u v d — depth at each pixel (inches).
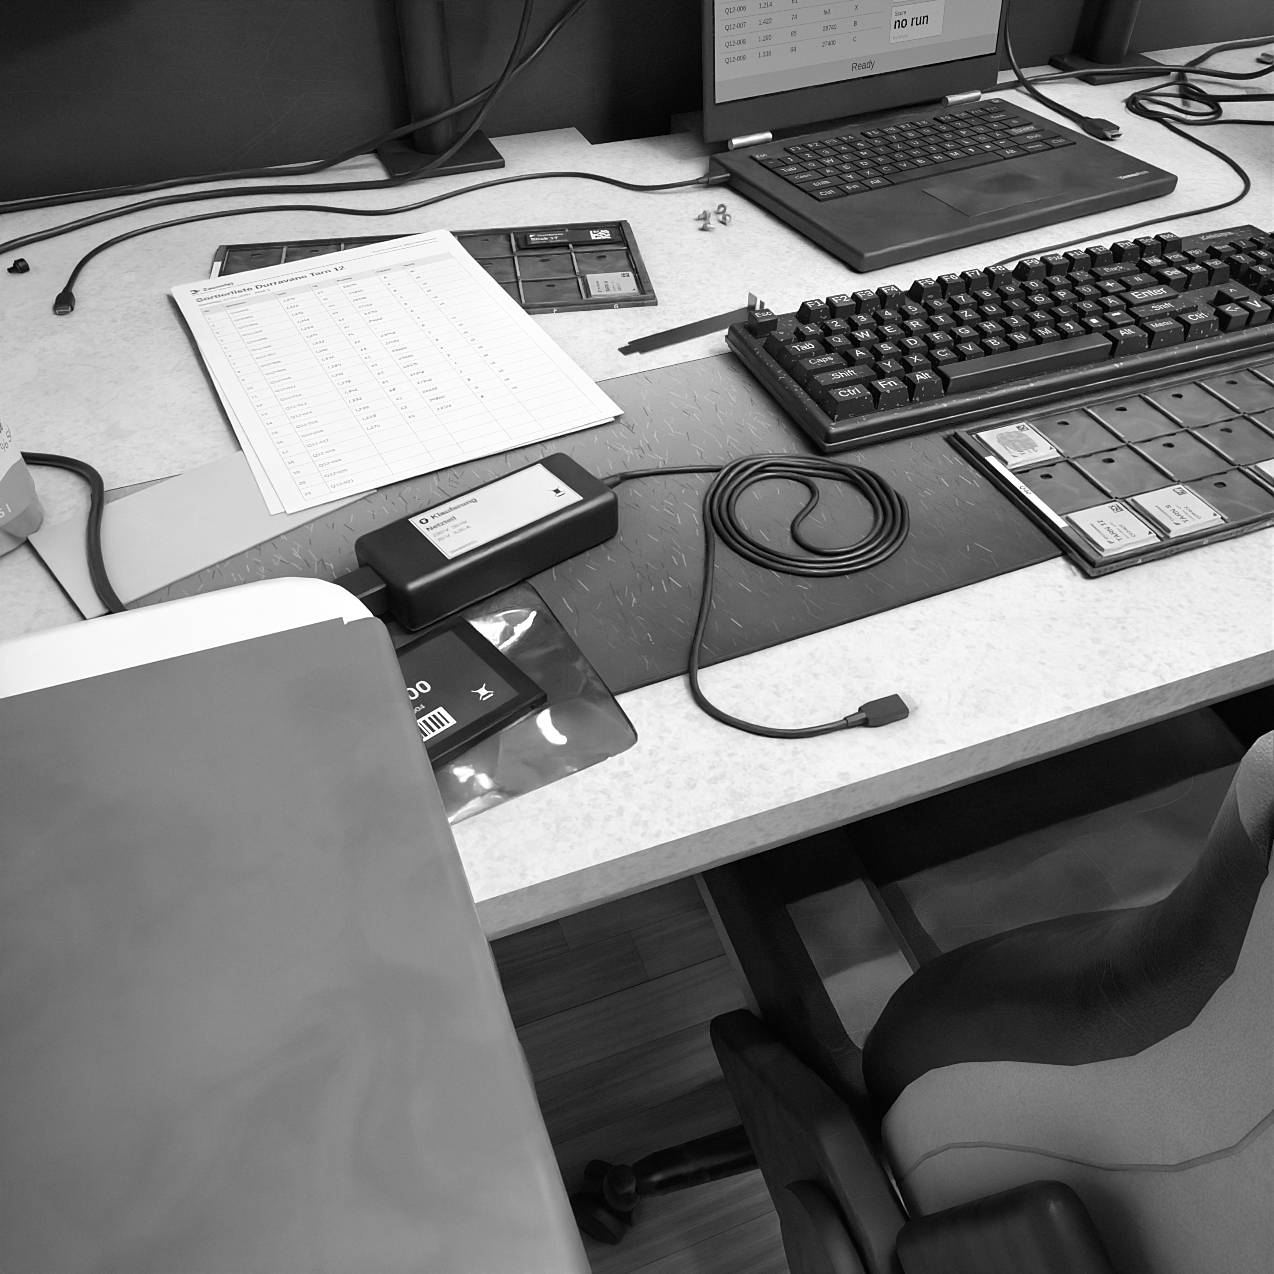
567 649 20.71
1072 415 26.45
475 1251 6.16
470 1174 6.46
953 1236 15.59
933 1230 16.39
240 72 36.11
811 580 22.17
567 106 40.66
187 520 23.40
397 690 9.32
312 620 9.93
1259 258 30.26
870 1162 20.04
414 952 7.51
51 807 8.39
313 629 9.83
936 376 25.61
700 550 22.86
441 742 18.66
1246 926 10.63
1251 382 27.57
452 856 8.12
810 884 25.18
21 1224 6.25
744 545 22.80
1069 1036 14.19
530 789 18.45
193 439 26.01
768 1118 23.21
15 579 22.32
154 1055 6.97
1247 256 30.27
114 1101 6.76
